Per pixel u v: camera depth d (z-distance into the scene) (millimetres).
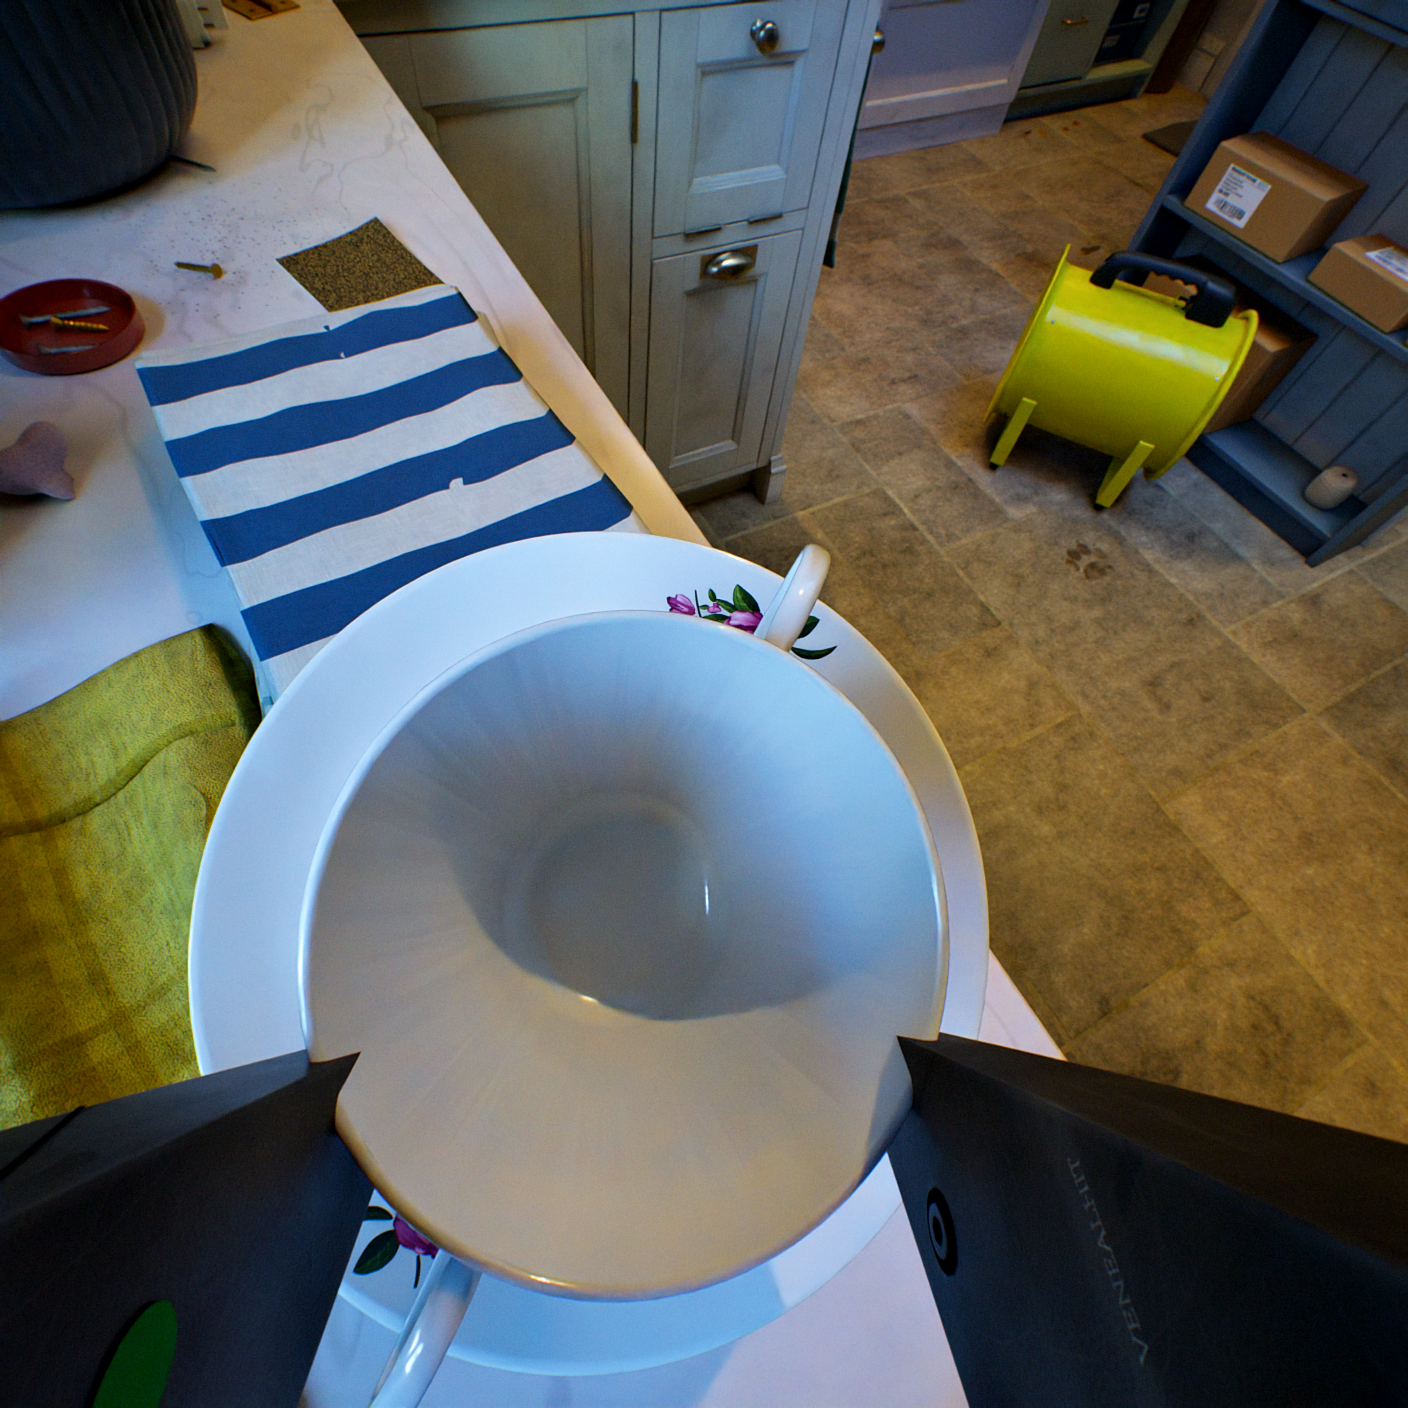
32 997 224
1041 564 1663
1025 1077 76
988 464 1823
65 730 283
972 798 1346
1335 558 1753
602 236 1038
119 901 254
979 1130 79
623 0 842
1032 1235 68
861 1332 213
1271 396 1833
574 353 433
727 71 959
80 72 406
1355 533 1647
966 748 1399
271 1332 73
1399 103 1481
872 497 1728
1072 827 1332
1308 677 1558
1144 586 1655
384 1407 90
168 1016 236
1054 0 2549
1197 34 2972
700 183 1051
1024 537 1703
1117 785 1385
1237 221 1623
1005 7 2433
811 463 1770
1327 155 1595
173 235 459
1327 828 1374
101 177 444
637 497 377
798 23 948
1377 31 1346
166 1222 57
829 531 1659
